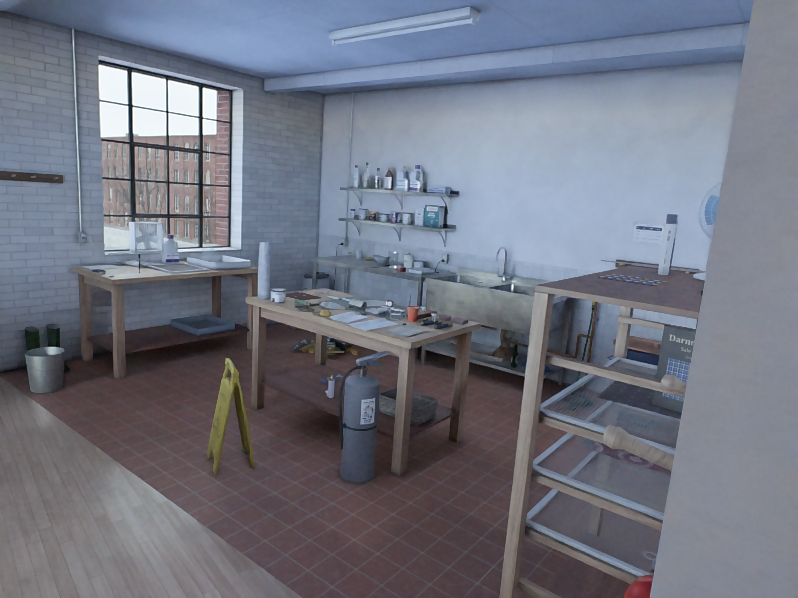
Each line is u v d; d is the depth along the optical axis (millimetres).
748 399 232
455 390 3782
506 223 5453
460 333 3526
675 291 1717
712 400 241
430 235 6036
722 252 233
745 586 241
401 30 3756
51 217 4656
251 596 2260
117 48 4843
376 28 3828
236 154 6093
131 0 3708
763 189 221
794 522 227
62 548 2470
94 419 3791
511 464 3559
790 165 215
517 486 1758
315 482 3174
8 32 4211
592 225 4930
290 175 6607
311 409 4224
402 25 3691
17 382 4354
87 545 2501
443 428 4043
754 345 229
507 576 1817
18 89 4322
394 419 3602
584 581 2283
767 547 234
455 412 3796
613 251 4840
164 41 4748
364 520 2838
